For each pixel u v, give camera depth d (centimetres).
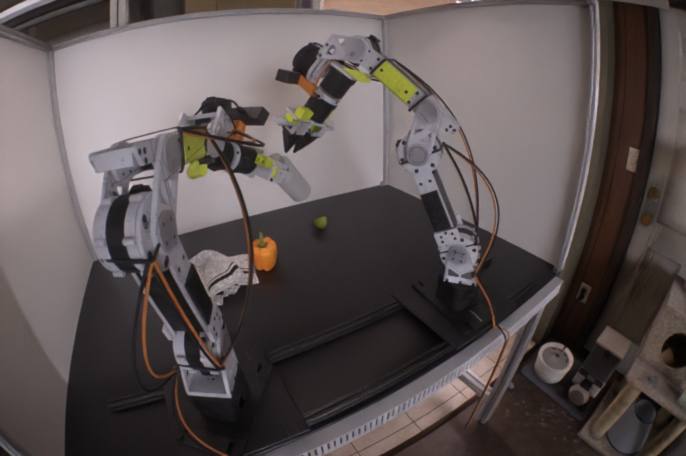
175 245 32.9
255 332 70.5
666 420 84.3
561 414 118.4
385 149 149.3
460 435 121.6
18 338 35.7
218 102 53.4
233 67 102.8
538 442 108.2
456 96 106.2
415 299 75.6
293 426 46.2
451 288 68.5
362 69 128.9
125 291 82.8
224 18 93.0
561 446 102.2
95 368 55.1
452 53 100.5
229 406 43.4
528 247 96.3
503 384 109.5
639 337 117.4
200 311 37.7
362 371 60.0
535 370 145.1
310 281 88.4
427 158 58.9
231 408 43.8
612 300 133.8
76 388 48.6
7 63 37.5
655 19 67.0
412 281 86.6
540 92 77.0
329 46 56.4
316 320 74.2
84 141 84.0
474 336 62.9
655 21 67.5
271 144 122.6
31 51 49.9
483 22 84.3
